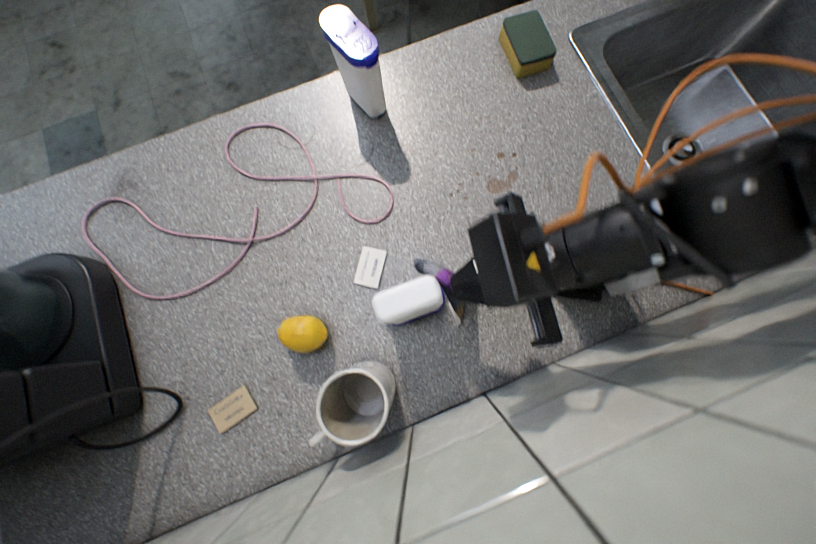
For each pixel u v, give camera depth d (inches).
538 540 5.66
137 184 18.60
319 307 16.97
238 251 17.68
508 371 16.14
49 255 16.12
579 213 6.56
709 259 7.08
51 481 15.59
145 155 18.96
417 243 17.55
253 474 15.46
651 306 16.62
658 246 7.43
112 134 60.04
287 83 61.40
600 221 8.28
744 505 4.73
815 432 5.49
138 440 15.64
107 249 17.86
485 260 8.14
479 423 12.27
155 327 16.95
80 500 15.40
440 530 7.09
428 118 19.04
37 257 16.14
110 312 16.19
